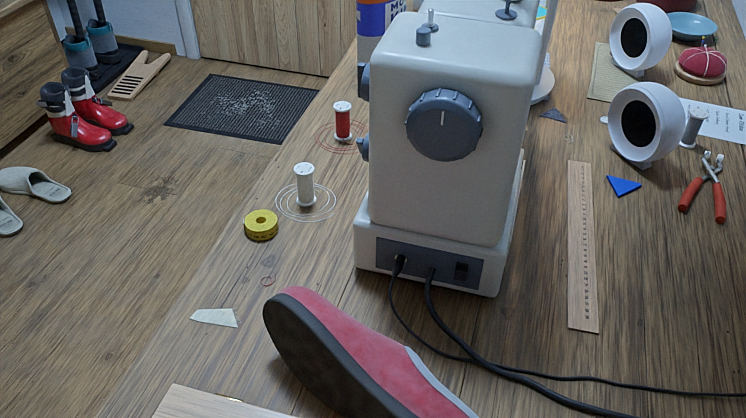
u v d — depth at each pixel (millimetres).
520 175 762
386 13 980
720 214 816
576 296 719
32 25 2116
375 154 619
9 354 1540
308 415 605
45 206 1954
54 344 1564
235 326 683
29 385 1475
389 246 695
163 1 2550
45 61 2206
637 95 872
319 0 2352
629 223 819
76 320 1621
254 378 635
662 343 675
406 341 672
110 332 1594
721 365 655
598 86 1079
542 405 616
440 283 713
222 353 657
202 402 467
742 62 1156
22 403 1440
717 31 1253
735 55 1176
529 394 625
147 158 2148
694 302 719
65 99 2083
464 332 682
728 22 1285
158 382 630
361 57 1049
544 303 715
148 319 1627
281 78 2569
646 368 651
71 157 2146
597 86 1079
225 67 2631
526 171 900
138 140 2227
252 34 2535
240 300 712
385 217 670
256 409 463
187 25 2578
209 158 2153
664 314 705
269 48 2555
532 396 624
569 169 900
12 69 2071
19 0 2018
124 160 2137
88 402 1444
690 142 943
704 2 1362
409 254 695
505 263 715
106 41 2553
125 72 2531
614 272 753
